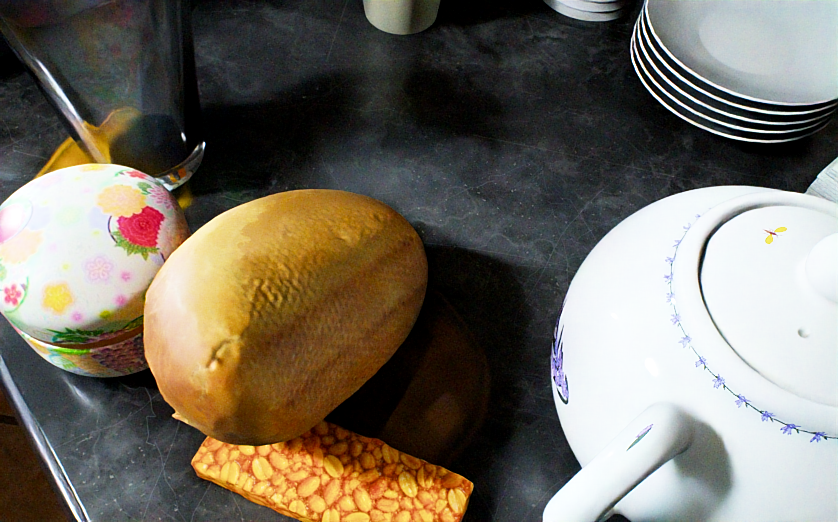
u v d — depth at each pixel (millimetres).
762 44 454
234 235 271
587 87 477
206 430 254
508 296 385
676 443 216
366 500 307
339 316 282
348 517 302
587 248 405
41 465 350
